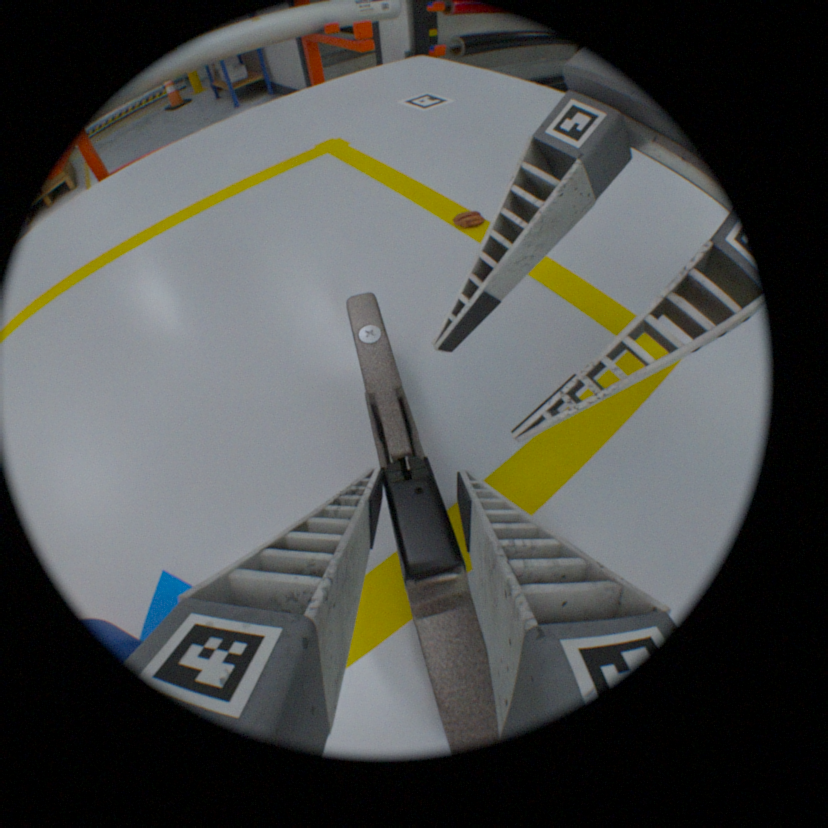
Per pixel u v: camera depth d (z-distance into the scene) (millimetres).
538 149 118
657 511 180
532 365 239
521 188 124
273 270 319
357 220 347
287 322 282
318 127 491
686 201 330
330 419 232
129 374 270
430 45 1502
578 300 265
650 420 209
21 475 229
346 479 209
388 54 1703
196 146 514
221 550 193
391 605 171
